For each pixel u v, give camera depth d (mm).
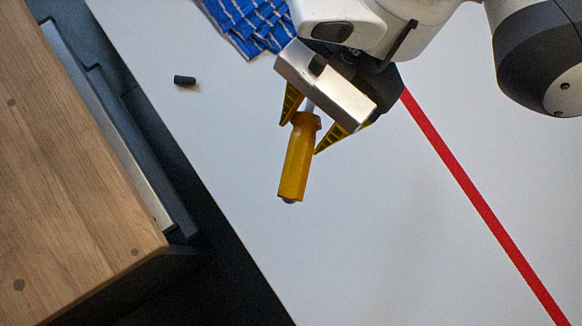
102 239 705
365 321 827
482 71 876
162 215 940
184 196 1616
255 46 874
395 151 860
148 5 891
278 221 846
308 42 557
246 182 854
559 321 826
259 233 844
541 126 864
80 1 1694
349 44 489
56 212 709
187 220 1179
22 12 745
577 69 391
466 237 842
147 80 875
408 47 490
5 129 724
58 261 701
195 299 1578
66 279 699
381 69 496
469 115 867
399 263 838
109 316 1275
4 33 741
